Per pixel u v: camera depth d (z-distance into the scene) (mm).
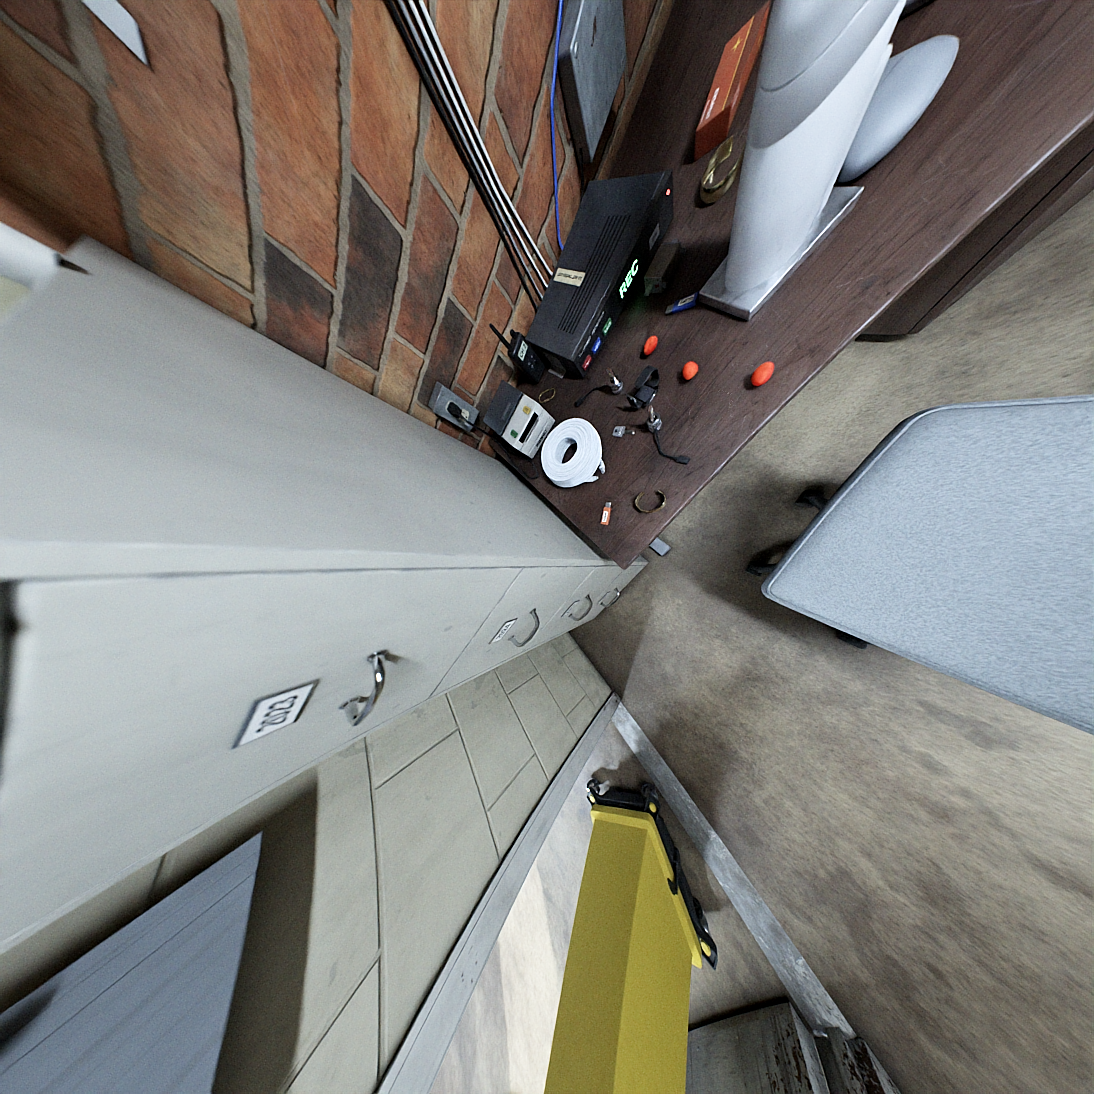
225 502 169
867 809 809
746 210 355
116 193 381
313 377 448
